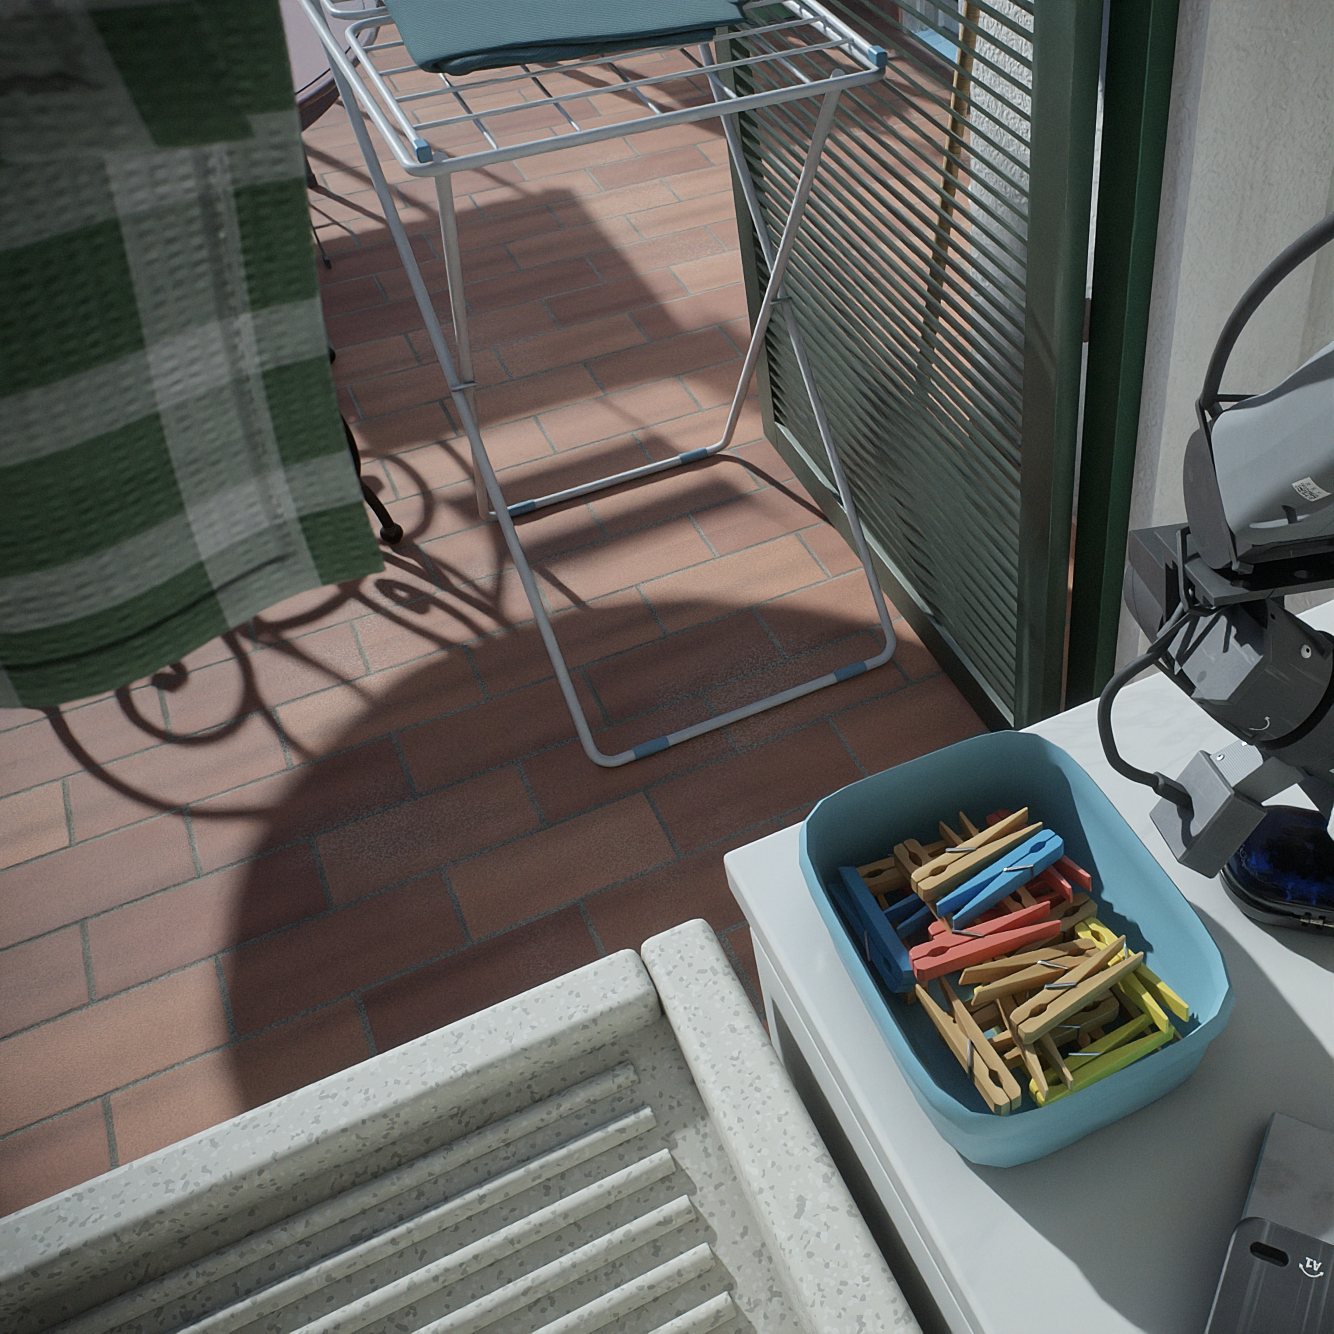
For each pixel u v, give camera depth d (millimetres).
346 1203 667
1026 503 1640
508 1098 708
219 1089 1618
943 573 1972
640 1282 666
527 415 2620
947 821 743
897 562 2150
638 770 1977
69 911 1799
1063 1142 608
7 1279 619
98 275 121
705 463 2510
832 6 4198
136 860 1859
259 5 118
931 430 1891
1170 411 1432
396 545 2340
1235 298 1378
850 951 626
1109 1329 566
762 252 2222
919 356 1822
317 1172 674
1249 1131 628
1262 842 710
